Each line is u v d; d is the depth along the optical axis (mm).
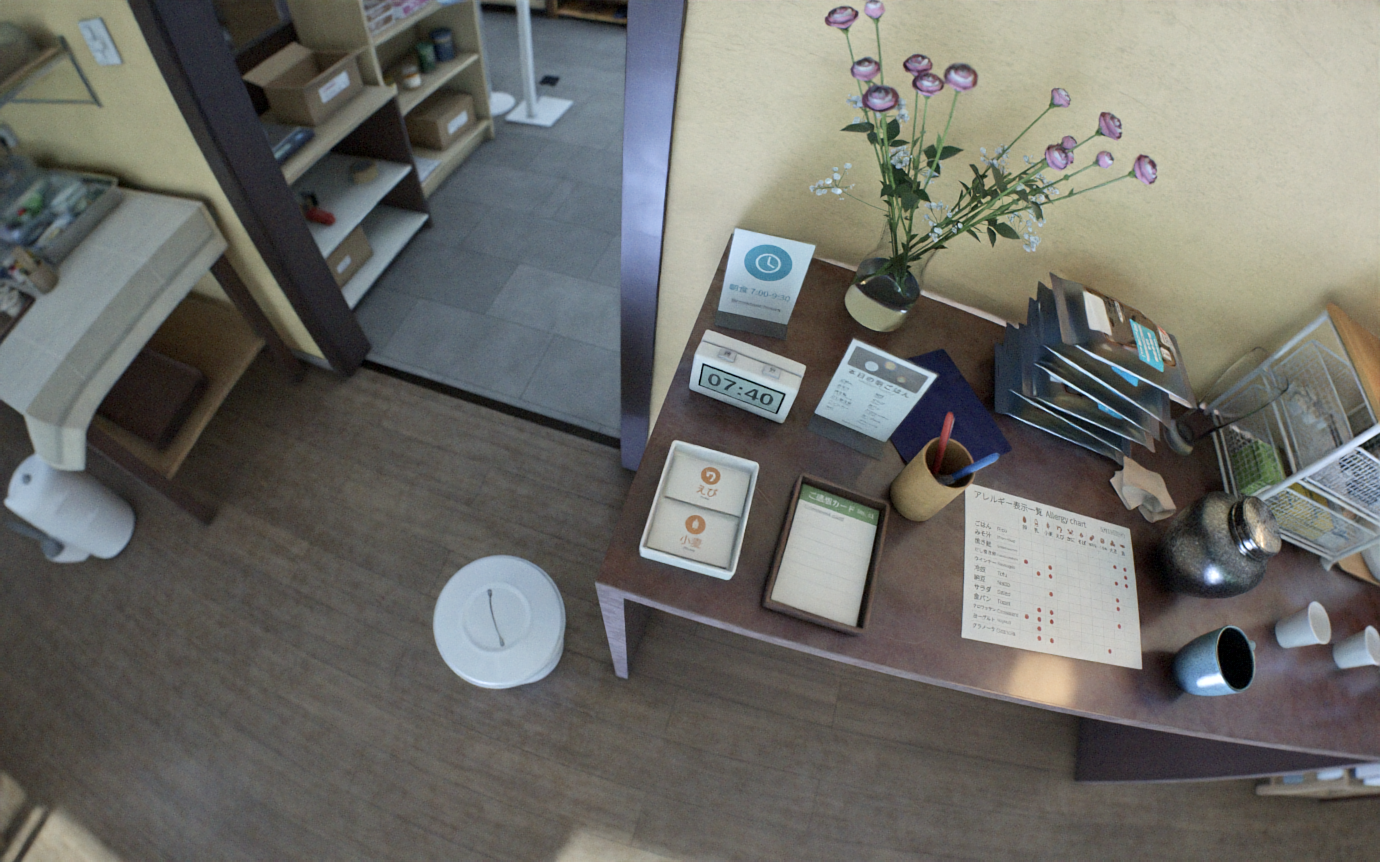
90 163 1096
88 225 1014
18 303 862
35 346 847
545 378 1889
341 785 1204
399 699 1342
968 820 1348
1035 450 748
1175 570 622
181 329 1510
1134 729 1269
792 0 564
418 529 1579
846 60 612
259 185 1130
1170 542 635
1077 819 1357
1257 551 522
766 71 655
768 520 647
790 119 707
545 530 1634
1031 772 1426
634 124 761
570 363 1930
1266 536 525
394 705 1332
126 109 897
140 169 1086
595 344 1982
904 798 1371
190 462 1556
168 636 1283
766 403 683
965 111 618
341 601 1440
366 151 1884
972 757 1440
